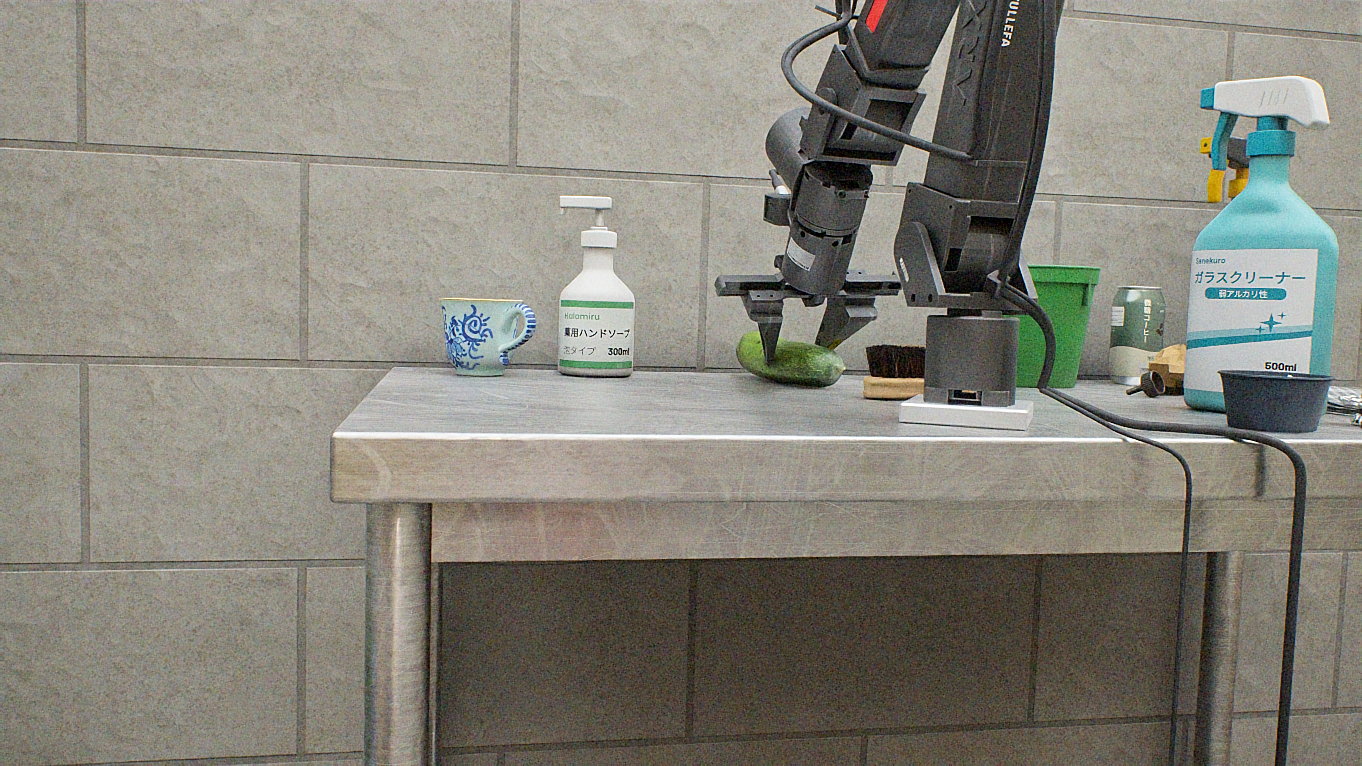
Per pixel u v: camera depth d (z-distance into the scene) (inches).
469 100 44.23
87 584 43.00
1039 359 43.38
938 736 50.28
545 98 44.78
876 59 32.96
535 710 46.70
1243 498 28.48
